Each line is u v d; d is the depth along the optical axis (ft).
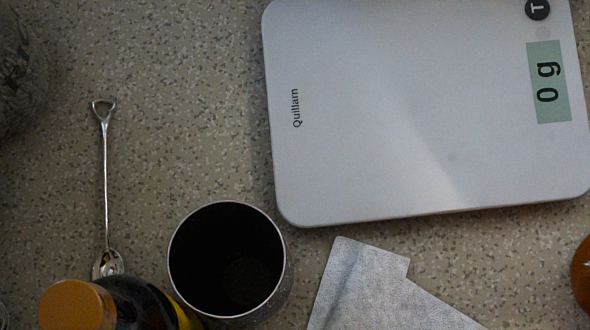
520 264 2.481
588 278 2.422
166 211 2.504
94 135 2.540
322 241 2.491
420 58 2.518
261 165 2.526
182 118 2.549
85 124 2.546
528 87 2.504
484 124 2.486
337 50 2.521
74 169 2.524
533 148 2.475
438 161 2.468
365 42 2.526
